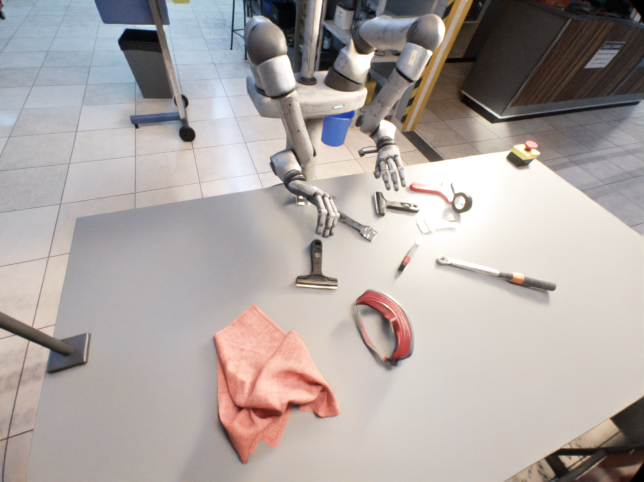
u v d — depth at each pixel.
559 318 0.694
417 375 0.574
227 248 0.724
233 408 0.500
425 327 0.642
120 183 1.798
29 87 2.401
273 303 0.642
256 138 2.265
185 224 0.759
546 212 0.948
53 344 0.481
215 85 2.779
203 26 3.832
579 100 2.979
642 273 0.817
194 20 3.948
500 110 2.727
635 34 2.488
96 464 0.442
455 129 2.707
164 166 1.943
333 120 2.104
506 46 2.562
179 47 3.290
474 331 0.648
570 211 0.964
